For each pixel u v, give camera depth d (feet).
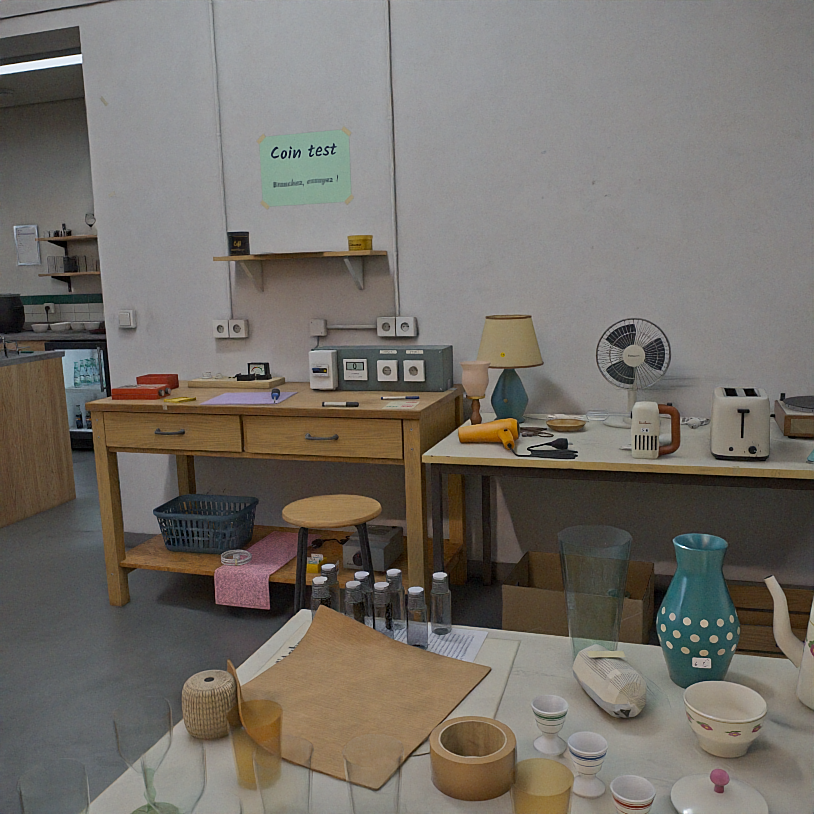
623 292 10.660
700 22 9.859
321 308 12.003
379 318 11.614
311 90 11.503
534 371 11.191
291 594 11.547
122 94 12.430
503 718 3.699
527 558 10.712
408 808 3.101
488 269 11.154
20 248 23.413
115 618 10.917
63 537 14.416
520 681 4.024
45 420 16.077
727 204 10.104
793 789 3.123
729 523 10.728
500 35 10.599
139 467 13.466
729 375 10.427
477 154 10.943
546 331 11.051
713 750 3.348
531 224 10.878
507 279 11.097
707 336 10.432
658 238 10.418
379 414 9.583
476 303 11.283
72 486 16.838
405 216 11.388
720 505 10.726
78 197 22.566
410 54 10.995
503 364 10.150
